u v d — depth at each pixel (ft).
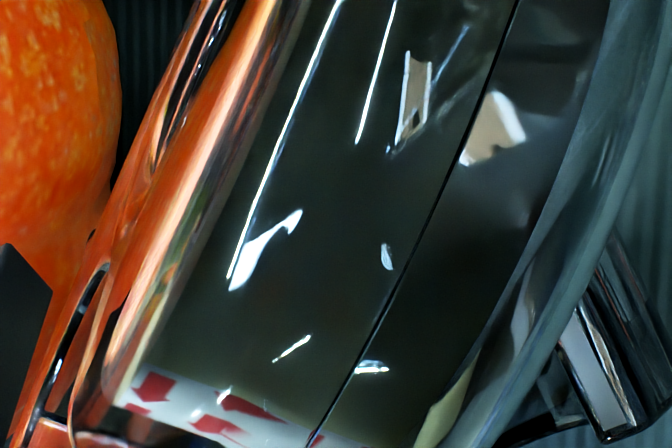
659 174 0.695
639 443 0.733
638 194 0.703
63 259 0.731
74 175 0.720
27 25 0.681
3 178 0.672
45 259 0.718
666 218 0.698
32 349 0.368
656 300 0.710
